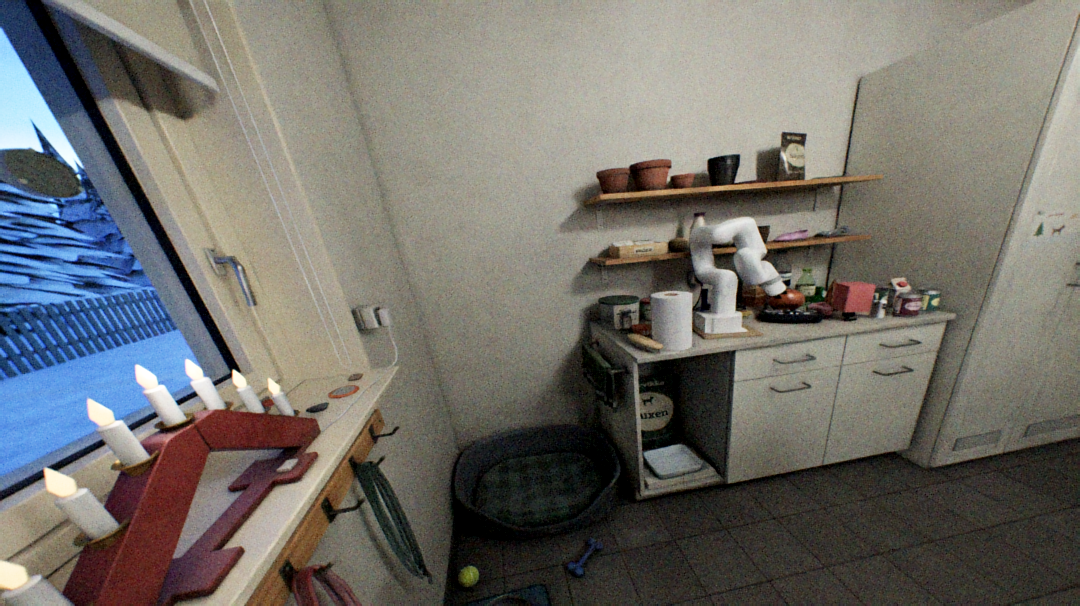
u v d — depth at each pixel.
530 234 1.402
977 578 1.015
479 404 1.632
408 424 1.033
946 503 1.275
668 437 1.582
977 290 1.181
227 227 0.649
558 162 1.327
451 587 1.095
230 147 0.621
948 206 1.210
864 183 1.457
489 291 1.454
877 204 1.425
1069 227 1.102
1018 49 0.993
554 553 1.210
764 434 1.304
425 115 1.203
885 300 1.324
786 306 1.368
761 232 1.414
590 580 1.106
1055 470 1.383
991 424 1.388
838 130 1.467
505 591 1.095
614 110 1.297
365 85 1.147
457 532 1.305
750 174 1.469
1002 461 1.454
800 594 1.013
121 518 0.272
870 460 1.525
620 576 1.111
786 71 1.351
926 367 1.326
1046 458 1.449
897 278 1.408
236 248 0.661
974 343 1.217
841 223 1.584
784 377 1.223
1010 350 1.255
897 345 1.212
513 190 1.334
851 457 1.435
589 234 1.442
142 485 0.286
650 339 1.143
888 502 1.301
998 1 1.394
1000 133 1.058
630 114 1.311
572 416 1.745
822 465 1.520
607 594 1.059
